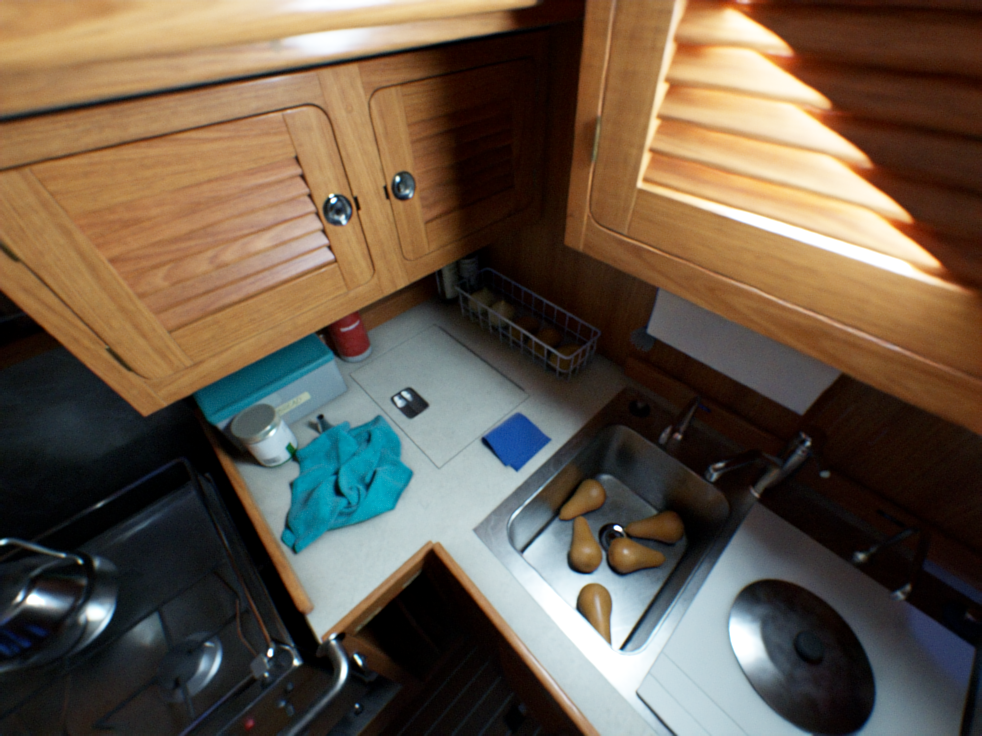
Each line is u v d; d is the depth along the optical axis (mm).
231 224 507
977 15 215
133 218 433
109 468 818
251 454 833
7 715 567
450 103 619
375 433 811
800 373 472
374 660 790
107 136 387
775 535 683
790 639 566
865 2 234
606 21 336
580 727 505
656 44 318
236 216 499
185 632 664
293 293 599
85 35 206
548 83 731
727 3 285
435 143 644
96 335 462
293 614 746
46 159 375
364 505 717
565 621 613
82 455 771
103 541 764
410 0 301
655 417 875
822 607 598
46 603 585
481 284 1241
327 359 856
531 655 557
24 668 573
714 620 599
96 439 774
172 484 932
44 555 633
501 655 873
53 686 617
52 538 810
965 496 589
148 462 867
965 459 565
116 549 760
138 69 256
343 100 514
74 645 609
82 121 372
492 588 648
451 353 1030
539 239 962
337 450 809
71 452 756
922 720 517
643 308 842
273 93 460
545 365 950
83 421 744
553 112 755
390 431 840
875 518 693
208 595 702
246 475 799
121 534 772
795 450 637
